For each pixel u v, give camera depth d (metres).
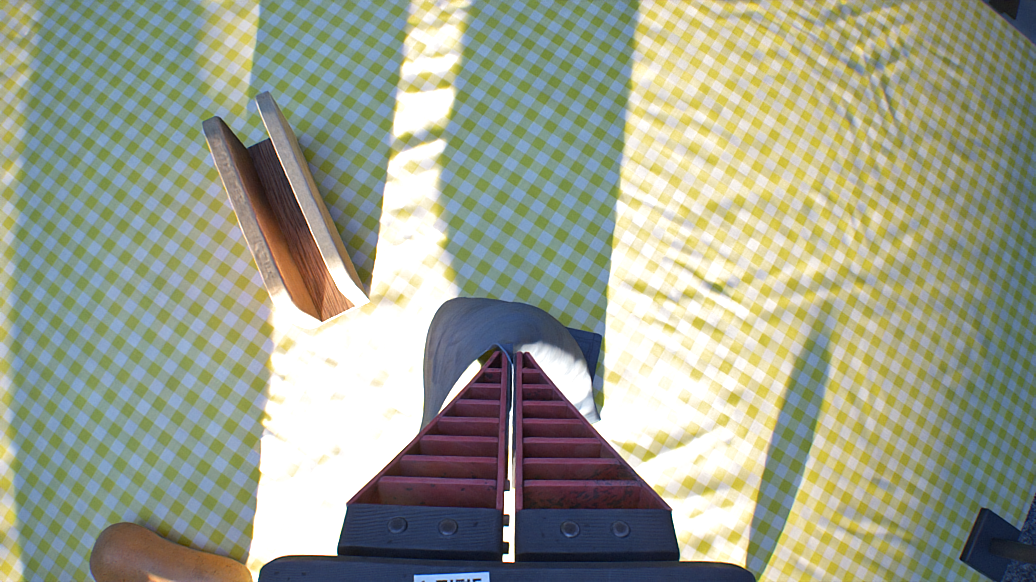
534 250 0.549
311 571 0.120
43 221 0.509
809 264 0.573
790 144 0.595
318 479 0.494
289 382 0.507
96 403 0.486
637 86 0.590
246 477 0.488
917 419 0.554
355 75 0.564
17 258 0.500
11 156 0.517
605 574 0.122
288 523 0.485
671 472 0.523
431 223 0.544
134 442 0.483
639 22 0.605
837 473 0.537
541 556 0.135
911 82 0.628
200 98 0.546
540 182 0.561
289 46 0.564
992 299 0.588
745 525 0.520
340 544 0.134
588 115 0.579
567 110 0.578
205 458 0.487
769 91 0.605
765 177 0.585
